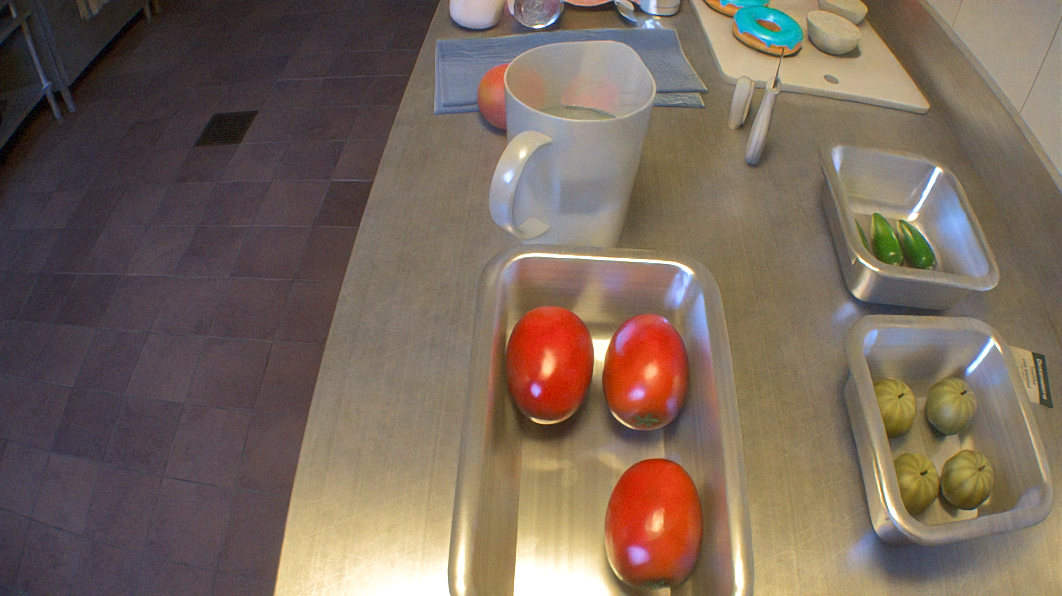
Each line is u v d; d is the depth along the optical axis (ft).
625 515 1.164
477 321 1.367
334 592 1.203
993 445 1.351
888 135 2.255
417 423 1.454
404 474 1.377
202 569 3.905
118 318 5.172
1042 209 1.747
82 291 5.346
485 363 1.305
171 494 4.220
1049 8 1.598
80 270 5.516
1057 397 1.534
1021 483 1.222
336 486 1.348
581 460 1.414
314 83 7.436
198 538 4.040
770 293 1.727
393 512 1.322
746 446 1.446
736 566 1.064
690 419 1.407
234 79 7.568
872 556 1.274
